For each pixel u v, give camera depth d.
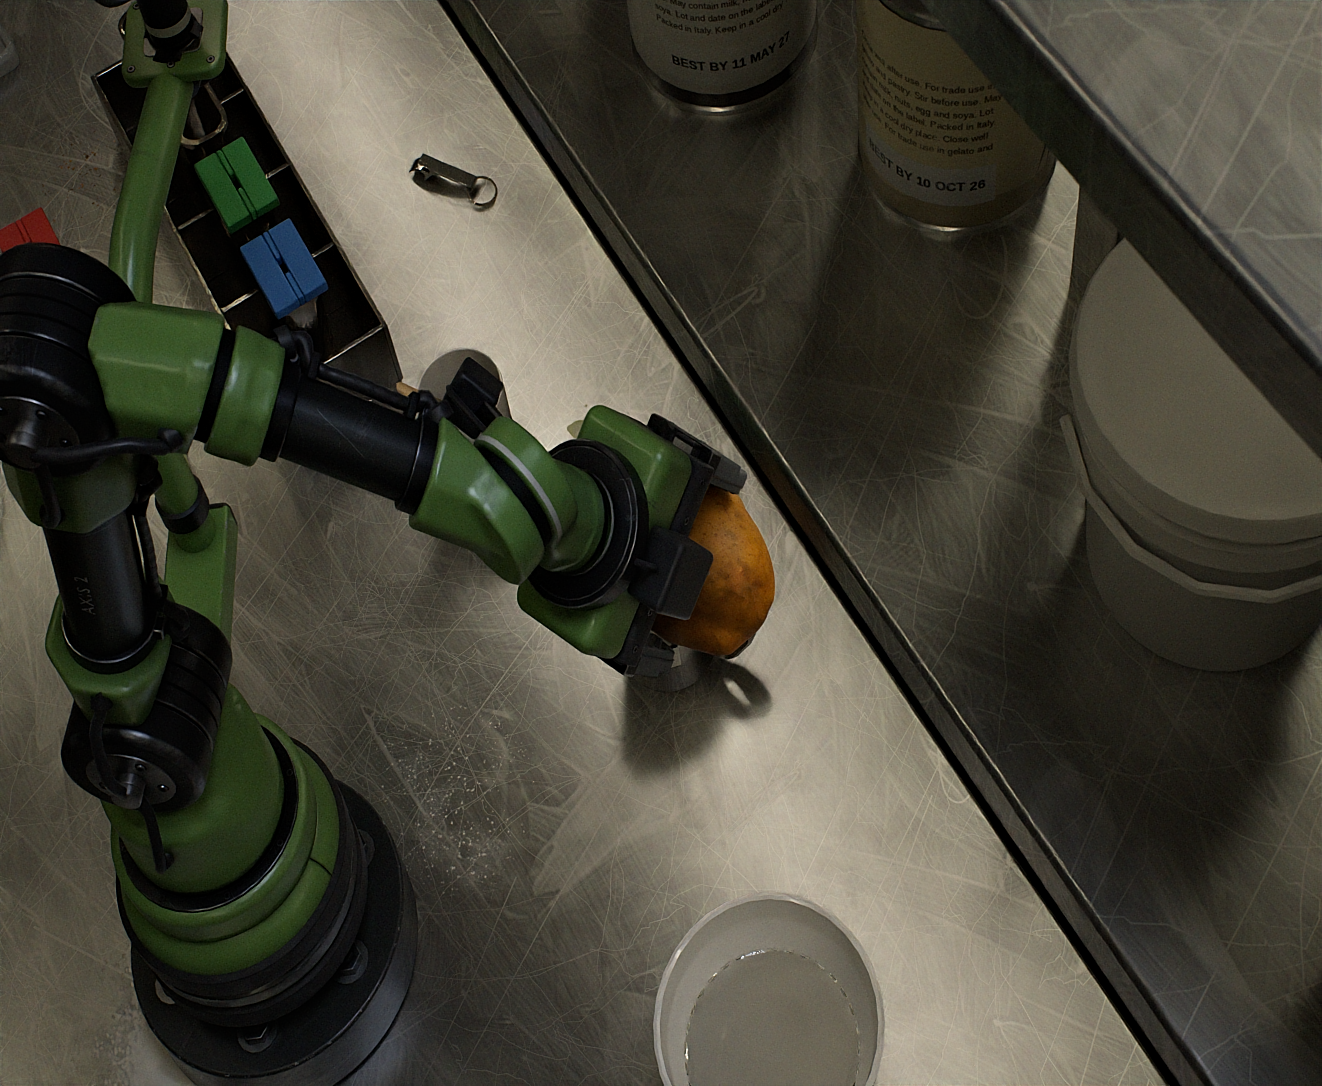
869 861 1.270
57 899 1.316
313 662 1.383
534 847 1.298
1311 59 0.512
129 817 1.067
